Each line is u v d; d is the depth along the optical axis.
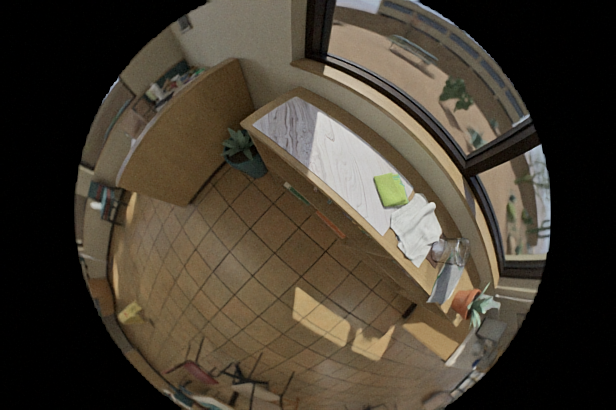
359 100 0.413
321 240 1.247
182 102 0.446
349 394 0.886
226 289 1.121
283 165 0.835
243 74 0.629
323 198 0.818
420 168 0.456
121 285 0.805
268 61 0.439
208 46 0.378
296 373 0.977
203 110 0.627
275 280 1.171
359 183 0.448
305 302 1.154
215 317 1.051
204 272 1.126
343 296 1.180
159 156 0.554
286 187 1.153
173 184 0.820
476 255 0.409
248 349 1.010
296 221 1.259
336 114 0.492
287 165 0.836
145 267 1.021
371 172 0.457
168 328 0.895
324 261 1.221
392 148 0.484
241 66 0.550
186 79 0.652
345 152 0.463
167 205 1.191
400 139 0.431
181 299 1.035
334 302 1.169
